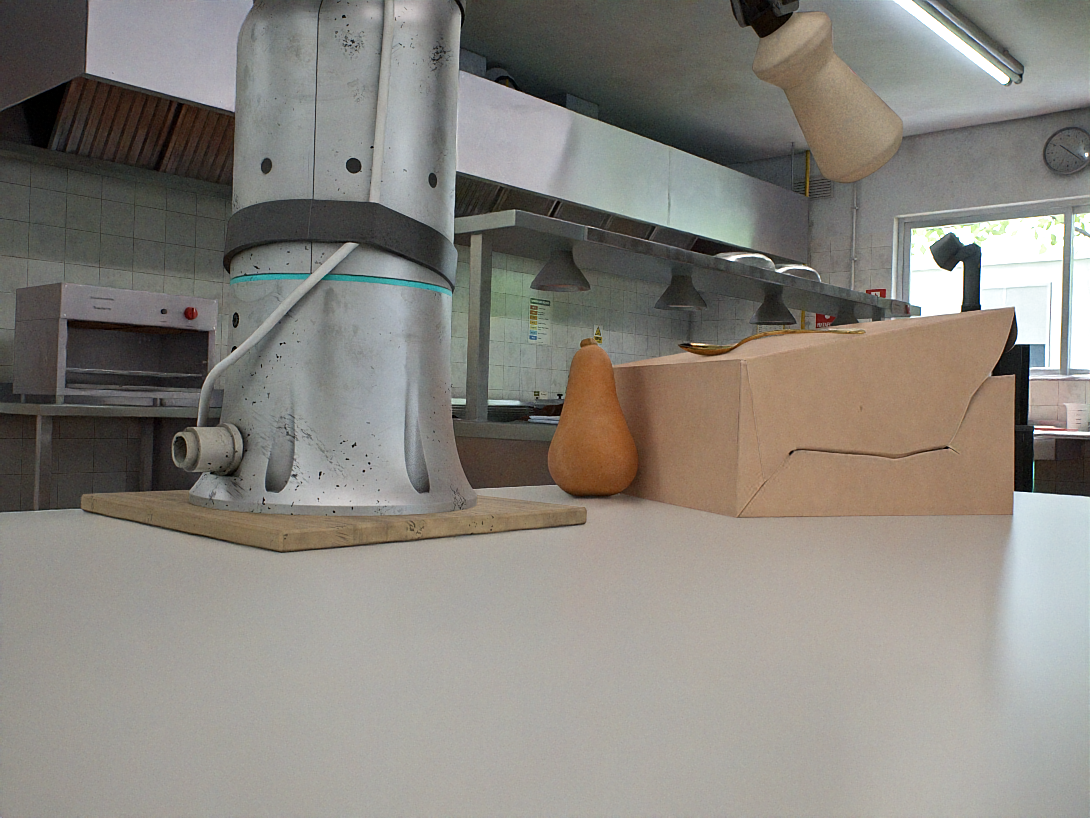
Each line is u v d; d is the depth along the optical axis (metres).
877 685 0.252
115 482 4.551
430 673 0.251
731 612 0.340
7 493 4.214
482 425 2.418
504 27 5.055
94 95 4.173
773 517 0.664
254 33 0.539
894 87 5.789
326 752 0.192
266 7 0.540
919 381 0.702
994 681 0.260
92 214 4.451
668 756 0.195
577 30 5.065
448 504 0.542
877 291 6.890
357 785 0.176
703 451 0.697
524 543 0.499
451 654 0.271
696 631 0.309
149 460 4.582
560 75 5.754
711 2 4.672
